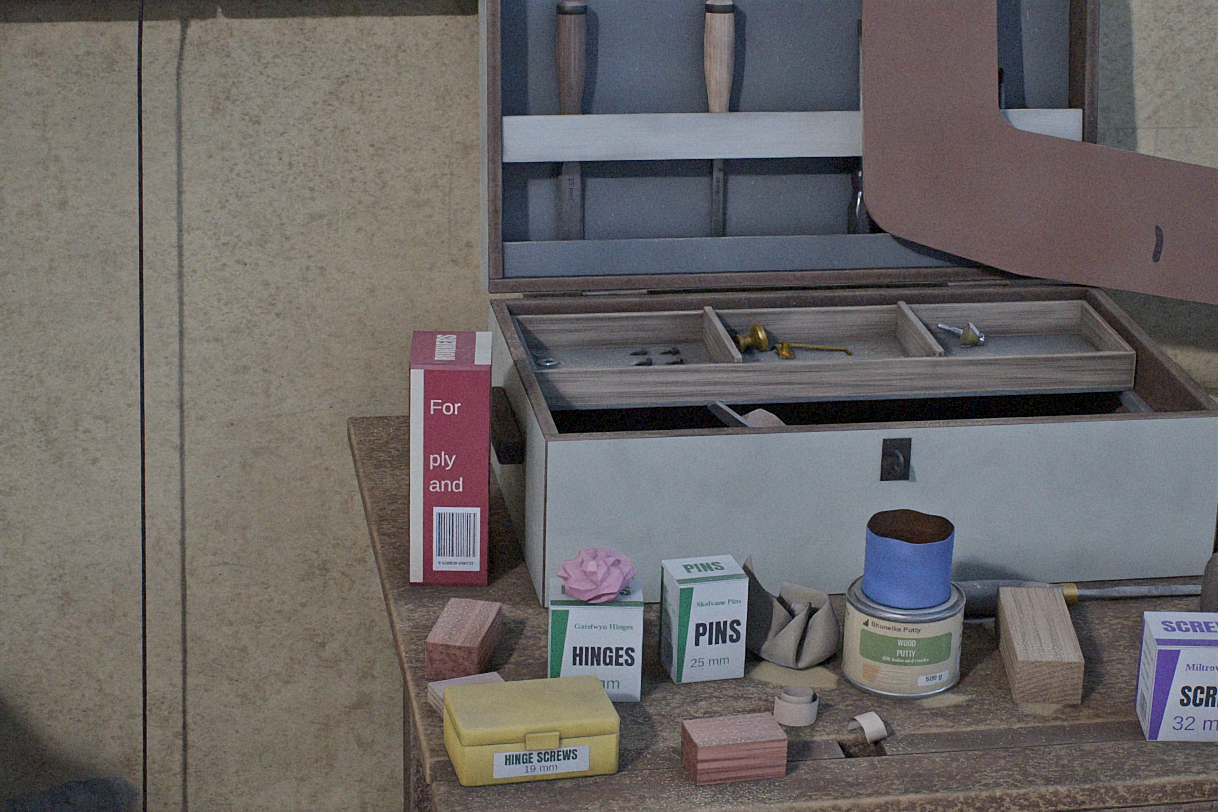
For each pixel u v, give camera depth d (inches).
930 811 87.70
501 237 110.93
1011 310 114.16
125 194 112.69
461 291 116.57
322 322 115.97
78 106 111.15
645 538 99.17
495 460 110.54
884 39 111.13
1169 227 115.25
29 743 120.01
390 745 123.01
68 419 115.44
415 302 116.38
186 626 119.45
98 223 112.90
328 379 116.85
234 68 111.75
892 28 111.18
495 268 111.09
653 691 93.71
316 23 111.73
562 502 98.16
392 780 123.61
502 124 110.41
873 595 93.59
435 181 114.79
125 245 113.40
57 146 111.54
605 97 112.78
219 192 113.36
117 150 112.03
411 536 100.22
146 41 110.76
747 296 112.41
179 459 116.88
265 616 119.93
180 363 115.49
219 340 115.45
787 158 114.52
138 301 114.29
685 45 112.99
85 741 120.43
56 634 118.54
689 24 112.87
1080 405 116.09
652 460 98.22
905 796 87.46
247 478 117.69
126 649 119.33
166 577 118.54
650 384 105.94
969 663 96.37
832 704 93.20
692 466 98.56
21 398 114.79
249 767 122.20
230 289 114.80
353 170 114.03
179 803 122.20
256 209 113.86
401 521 106.28
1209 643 90.33
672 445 98.16
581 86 111.59
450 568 100.69
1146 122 119.35
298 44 111.89
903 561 92.59
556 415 112.67
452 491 99.70
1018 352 112.72
